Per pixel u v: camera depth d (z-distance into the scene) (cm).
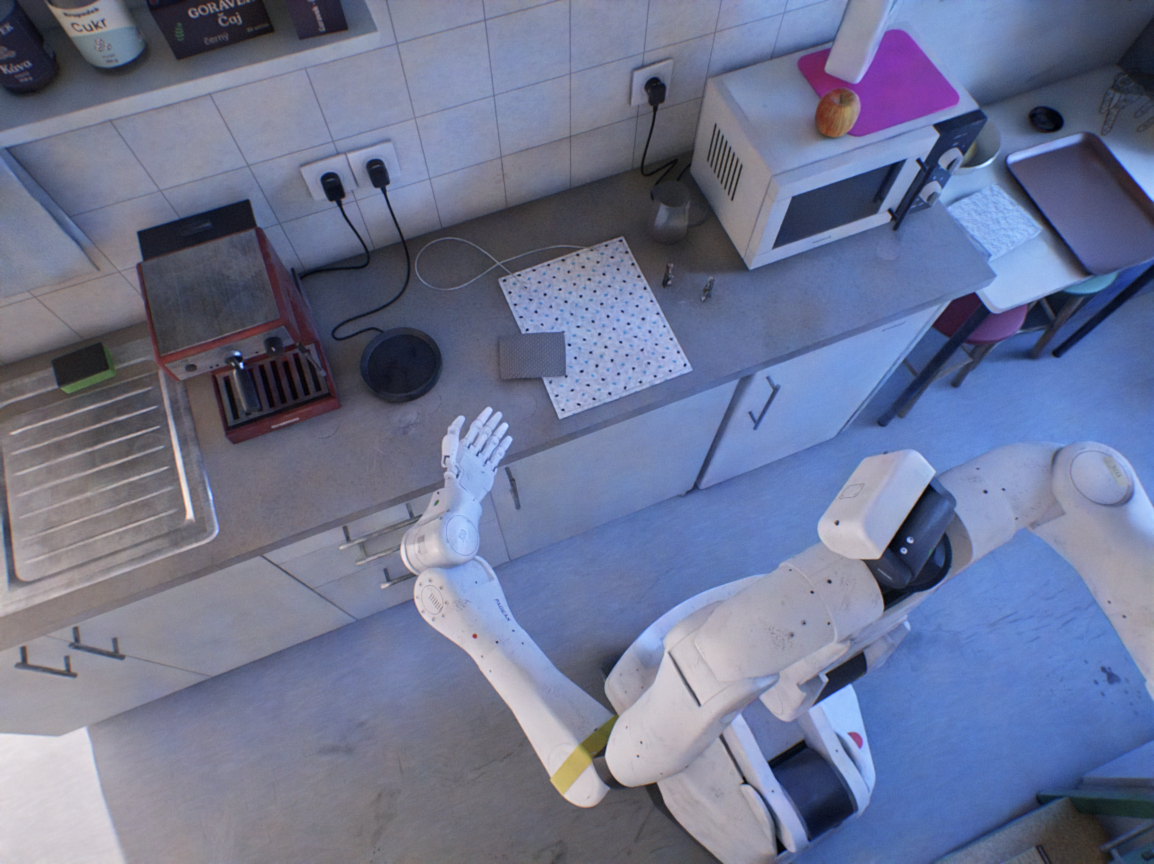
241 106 118.6
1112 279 211.1
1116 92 200.7
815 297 154.3
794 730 169.6
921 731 204.8
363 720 204.9
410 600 218.2
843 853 192.8
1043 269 177.1
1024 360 252.3
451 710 206.1
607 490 190.6
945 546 83.2
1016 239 177.0
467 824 194.9
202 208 132.5
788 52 154.9
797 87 142.5
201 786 198.0
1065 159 190.5
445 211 156.6
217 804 196.3
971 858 178.5
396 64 122.6
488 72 130.8
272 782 198.5
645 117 155.3
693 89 153.6
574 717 96.4
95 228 127.6
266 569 148.9
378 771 199.8
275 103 120.4
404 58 122.2
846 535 77.2
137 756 200.8
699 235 160.5
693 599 186.7
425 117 134.0
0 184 107.4
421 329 150.5
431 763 200.7
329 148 131.8
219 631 170.0
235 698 206.9
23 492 136.1
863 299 154.2
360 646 212.8
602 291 154.1
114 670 165.7
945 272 157.1
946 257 158.7
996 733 204.8
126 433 141.2
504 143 146.5
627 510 214.5
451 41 122.9
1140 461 237.7
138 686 182.0
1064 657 213.1
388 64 122.1
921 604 218.9
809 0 144.8
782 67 144.7
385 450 139.8
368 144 134.3
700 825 174.9
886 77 143.2
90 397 144.2
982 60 183.8
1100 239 180.3
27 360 147.0
